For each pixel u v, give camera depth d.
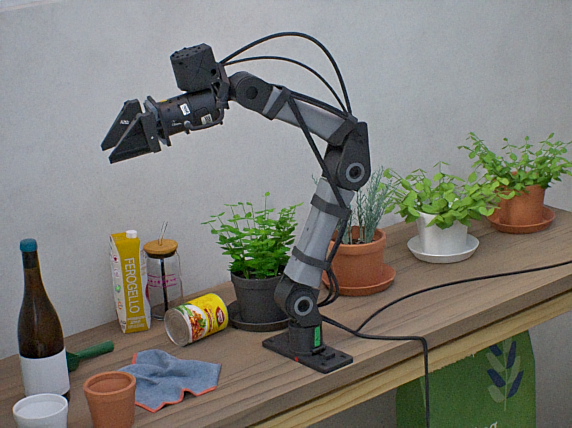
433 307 2.796
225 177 2.952
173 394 2.473
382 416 3.425
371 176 2.904
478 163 3.112
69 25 2.634
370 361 2.590
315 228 2.534
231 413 2.402
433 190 3.109
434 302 2.820
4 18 2.545
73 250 2.746
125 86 2.743
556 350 3.820
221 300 2.719
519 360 3.214
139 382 2.511
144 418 2.404
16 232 2.655
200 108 2.370
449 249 3.030
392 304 2.823
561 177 3.675
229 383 2.516
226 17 2.865
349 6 3.074
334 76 3.089
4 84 2.573
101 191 2.759
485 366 3.148
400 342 2.643
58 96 2.651
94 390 2.387
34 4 2.595
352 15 3.085
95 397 2.327
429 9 3.233
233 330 2.745
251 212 3.018
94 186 2.746
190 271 2.945
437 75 3.296
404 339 2.649
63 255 2.734
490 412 3.177
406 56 3.218
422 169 3.331
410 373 2.695
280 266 2.800
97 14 2.668
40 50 2.606
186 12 2.799
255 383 2.510
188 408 2.430
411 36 3.215
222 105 2.374
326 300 2.598
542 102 3.562
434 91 3.301
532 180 3.225
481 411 3.156
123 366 2.614
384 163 3.245
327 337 2.686
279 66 2.982
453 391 3.086
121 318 2.751
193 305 2.686
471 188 3.071
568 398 3.903
